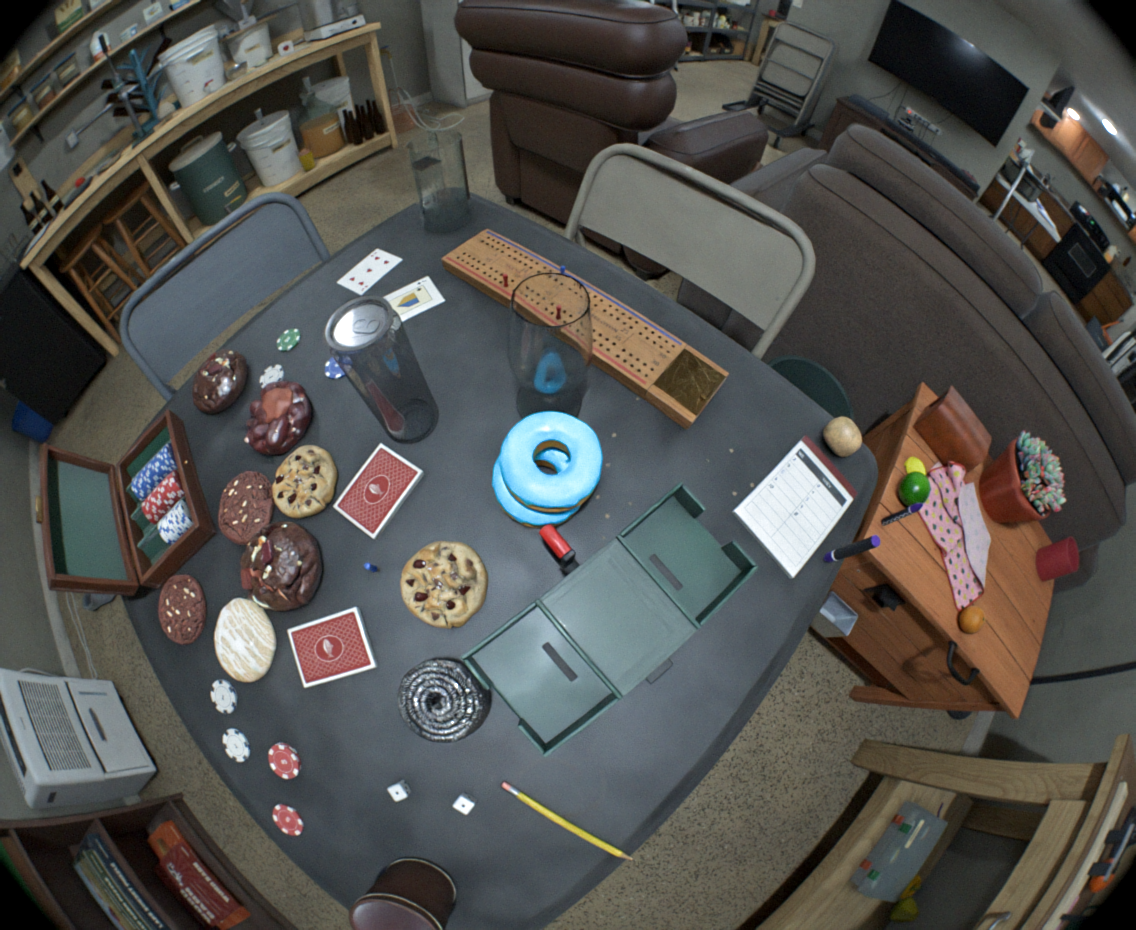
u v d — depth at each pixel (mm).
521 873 276
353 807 290
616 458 453
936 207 580
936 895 406
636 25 585
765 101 2536
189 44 617
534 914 253
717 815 832
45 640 643
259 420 419
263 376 473
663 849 791
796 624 388
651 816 307
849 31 1498
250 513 392
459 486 432
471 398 474
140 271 1523
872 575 580
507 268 533
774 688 981
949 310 625
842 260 762
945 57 1052
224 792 727
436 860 275
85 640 810
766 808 833
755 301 646
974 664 450
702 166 1041
